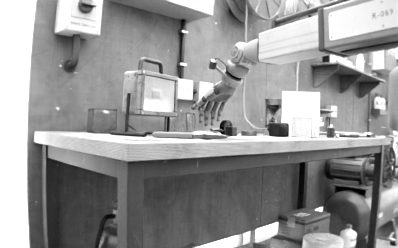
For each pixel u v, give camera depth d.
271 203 1.998
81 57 1.168
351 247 1.729
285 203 2.104
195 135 0.912
